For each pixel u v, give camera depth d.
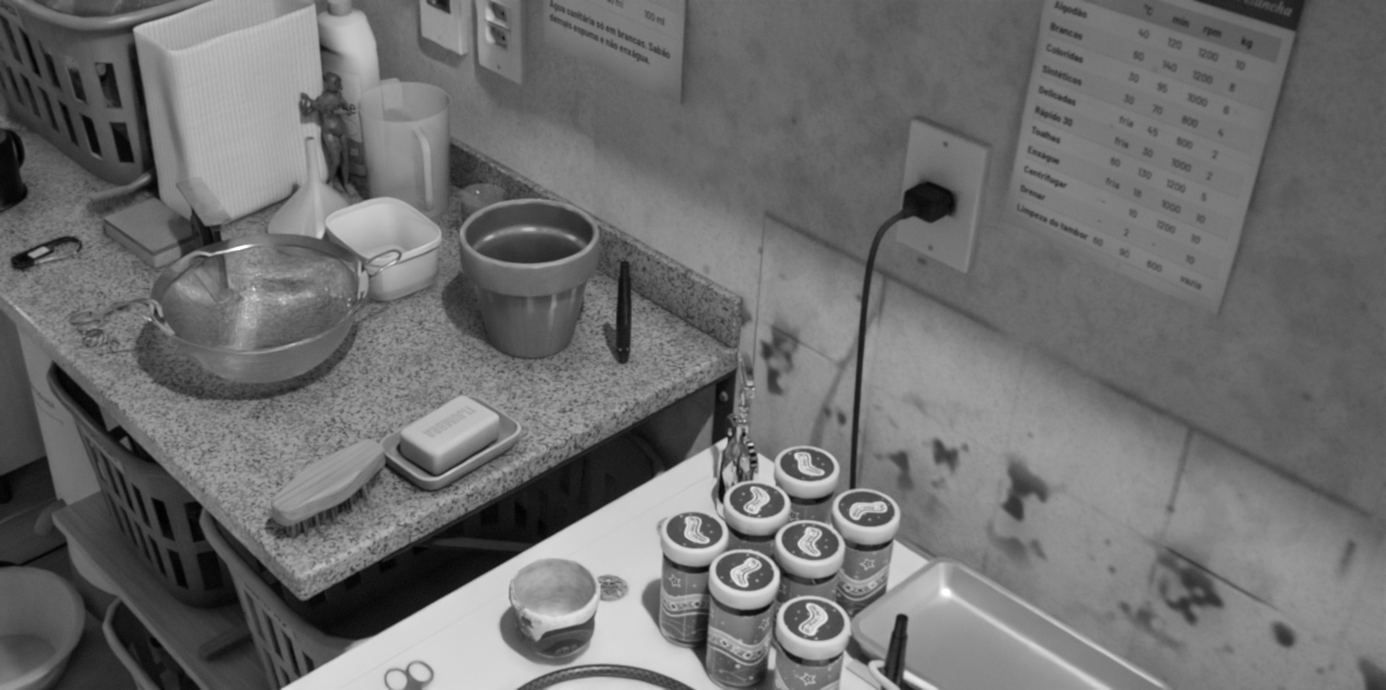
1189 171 1.165
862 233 1.460
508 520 2.074
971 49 1.286
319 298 1.697
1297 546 1.217
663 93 1.597
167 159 1.888
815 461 1.372
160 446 1.557
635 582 1.416
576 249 1.666
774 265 1.571
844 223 1.474
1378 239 1.079
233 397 1.617
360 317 1.732
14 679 2.381
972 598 1.366
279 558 1.414
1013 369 1.376
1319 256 1.117
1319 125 1.081
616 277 1.772
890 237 1.434
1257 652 1.284
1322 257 1.115
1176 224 1.190
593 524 1.484
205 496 1.503
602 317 1.716
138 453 2.167
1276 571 1.240
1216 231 1.166
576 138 1.753
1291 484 1.202
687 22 1.541
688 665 1.330
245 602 1.781
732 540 1.337
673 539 1.295
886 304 1.468
